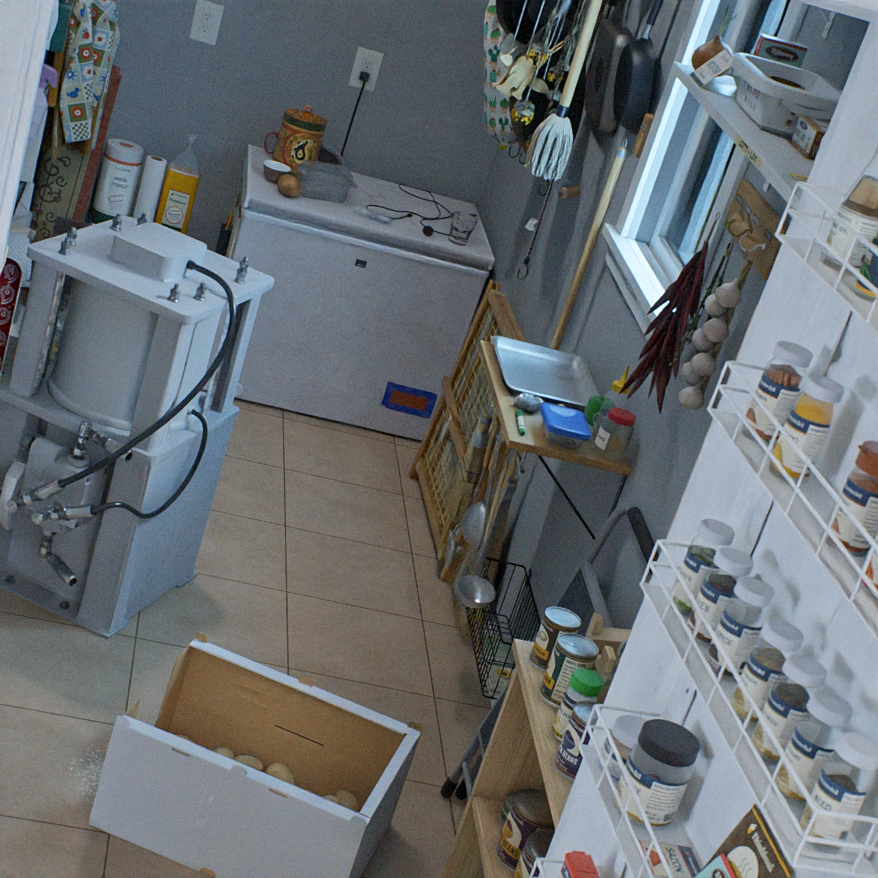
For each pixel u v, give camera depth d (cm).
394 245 557.1
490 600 401.2
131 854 356.2
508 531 475.5
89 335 408.6
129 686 408.7
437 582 499.1
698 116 416.5
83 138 573.9
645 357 362.3
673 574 220.7
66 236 403.9
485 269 562.9
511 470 464.5
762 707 182.1
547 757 298.9
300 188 552.6
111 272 402.8
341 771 387.8
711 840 199.1
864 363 187.2
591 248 440.8
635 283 399.2
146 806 355.4
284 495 520.8
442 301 564.9
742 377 191.7
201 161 605.3
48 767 373.6
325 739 386.4
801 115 299.3
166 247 410.9
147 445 407.1
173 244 414.2
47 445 409.8
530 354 430.7
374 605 476.4
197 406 433.3
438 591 494.4
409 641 464.4
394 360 571.9
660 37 441.6
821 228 200.7
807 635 187.3
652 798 201.3
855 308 171.4
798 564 191.6
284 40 591.0
